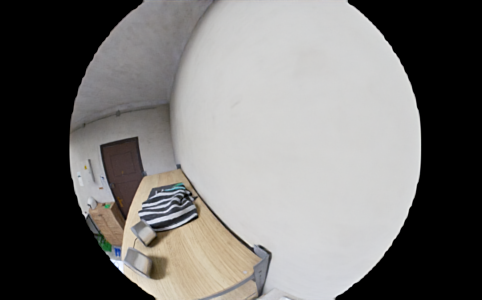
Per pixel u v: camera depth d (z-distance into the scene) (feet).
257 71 0.341
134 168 3.924
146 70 1.944
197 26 0.937
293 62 0.236
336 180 0.206
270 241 0.425
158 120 4.924
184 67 1.393
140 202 0.914
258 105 0.371
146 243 0.333
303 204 0.285
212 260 0.422
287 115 0.295
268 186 0.393
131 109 3.605
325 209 0.226
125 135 3.498
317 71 0.195
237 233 0.712
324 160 0.230
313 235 0.248
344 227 0.165
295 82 0.252
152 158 4.773
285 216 0.344
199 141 0.939
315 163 0.251
